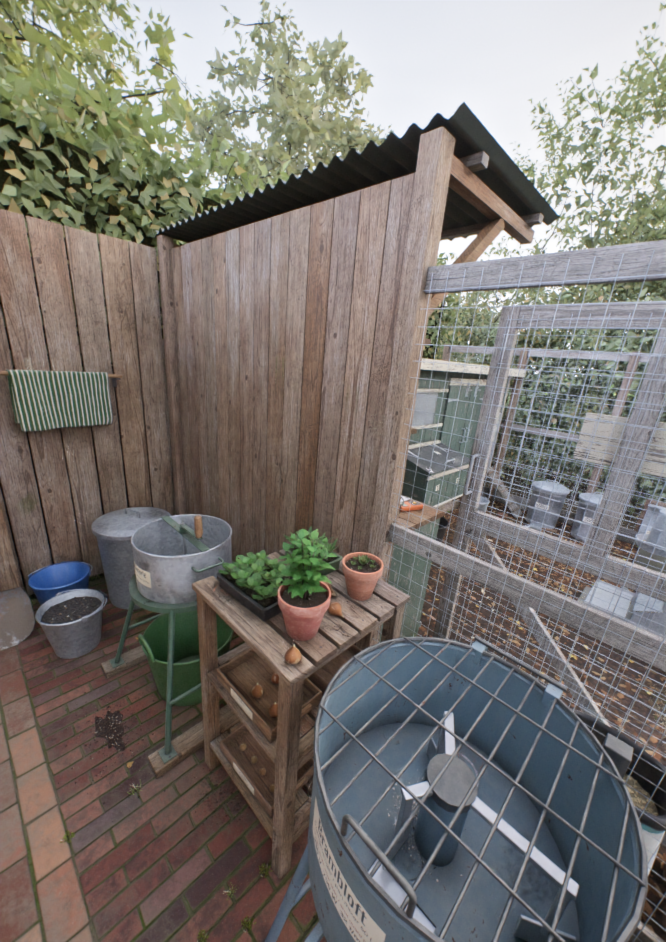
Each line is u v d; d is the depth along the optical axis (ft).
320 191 4.714
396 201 3.681
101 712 5.237
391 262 3.843
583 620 3.108
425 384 9.790
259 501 6.487
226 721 4.720
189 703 5.397
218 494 7.534
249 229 5.331
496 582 3.588
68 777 4.428
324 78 47.729
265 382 5.731
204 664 4.077
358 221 4.041
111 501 7.795
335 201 4.192
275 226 4.944
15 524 6.733
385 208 3.776
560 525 13.286
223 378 6.571
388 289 3.926
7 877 3.579
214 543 5.706
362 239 4.035
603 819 2.258
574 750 2.318
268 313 5.376
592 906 2.189
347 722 3.131
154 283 7.198
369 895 1.713
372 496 4.622
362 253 4.067
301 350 5.031
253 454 6.344
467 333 16.394
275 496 6.114
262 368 5.719
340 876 1.896
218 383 6.723
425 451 10.085
